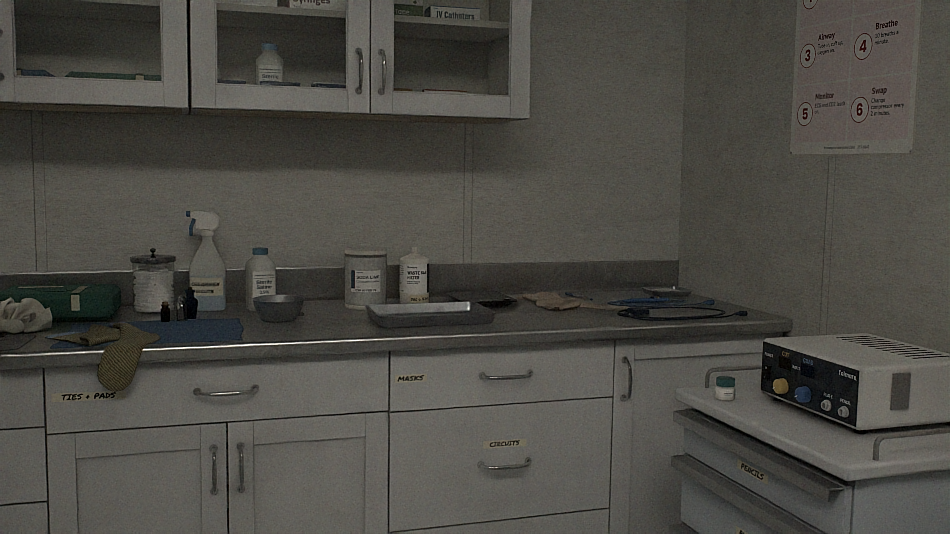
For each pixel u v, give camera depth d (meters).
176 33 2.221
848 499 1.566
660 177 3.032
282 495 2.146
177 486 2.069
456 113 2.459
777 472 1.690
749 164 2.683
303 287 2.684
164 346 1.993
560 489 2.362
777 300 2.567
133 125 2.513
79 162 2.480
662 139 3.020
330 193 2.699
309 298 2.690
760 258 2.639
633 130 2.984
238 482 2.103
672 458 2.056
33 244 2.465
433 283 2.806
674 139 3.034
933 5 2.015
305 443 2.151
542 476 2.342
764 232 2.619
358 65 2.364
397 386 2.198
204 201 2.591
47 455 1.970
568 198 2.937
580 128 2.925
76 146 2.474
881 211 2.177
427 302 2.645
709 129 2.884
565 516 2.375
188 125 2.557
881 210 2.177
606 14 2.913
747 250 2.700
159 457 2.051
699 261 2.953
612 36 2.927
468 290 2.843
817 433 1.726
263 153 2.628
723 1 2.797
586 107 2.924
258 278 2.466
